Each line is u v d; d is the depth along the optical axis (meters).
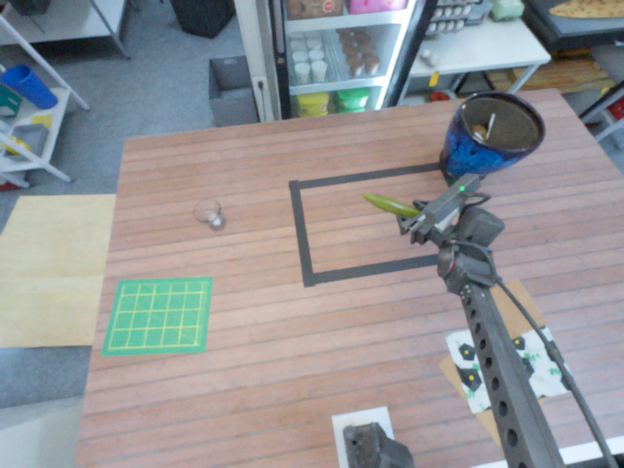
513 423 0.248
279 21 0.830
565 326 0.734
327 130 1.024
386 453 0.454
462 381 0.679
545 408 0.657
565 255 0.817
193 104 2.290
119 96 2.333
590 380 0.681
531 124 0.784
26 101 2.007
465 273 0.419
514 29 1.409
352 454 0.560
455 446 0.627
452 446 0.627
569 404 0.660
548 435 0.238
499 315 0.363
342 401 0.665
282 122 1.042
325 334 0.728
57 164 2.037
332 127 1.030
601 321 0.739
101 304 0.762
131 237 0.846
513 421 0.248
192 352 0.709
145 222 0.868
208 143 1.000
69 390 1.430
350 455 0.559
